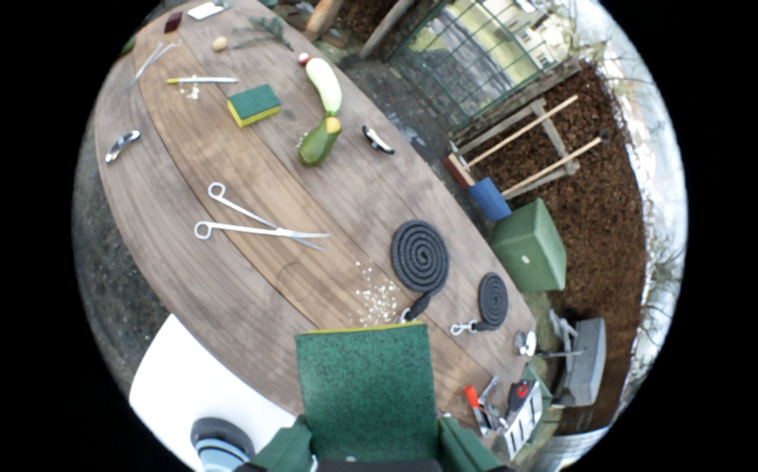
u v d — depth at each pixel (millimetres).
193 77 360
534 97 1586
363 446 85
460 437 79
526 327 776
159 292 252
